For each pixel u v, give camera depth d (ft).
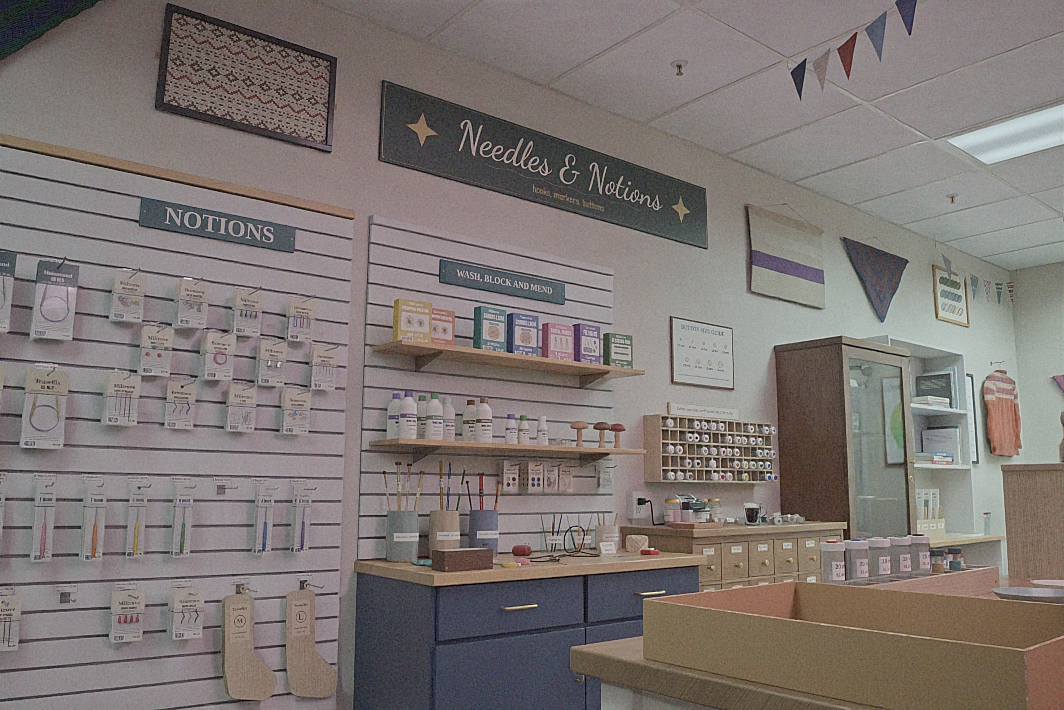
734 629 3.148
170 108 8.566
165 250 8.423
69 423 7.645
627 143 12.958
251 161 9.127
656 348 12.811
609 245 12.441
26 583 7.298
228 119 8.947
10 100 7.678
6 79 7.673
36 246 7.637
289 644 8.583
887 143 13.768
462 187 10.881
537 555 10.342
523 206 11.490
